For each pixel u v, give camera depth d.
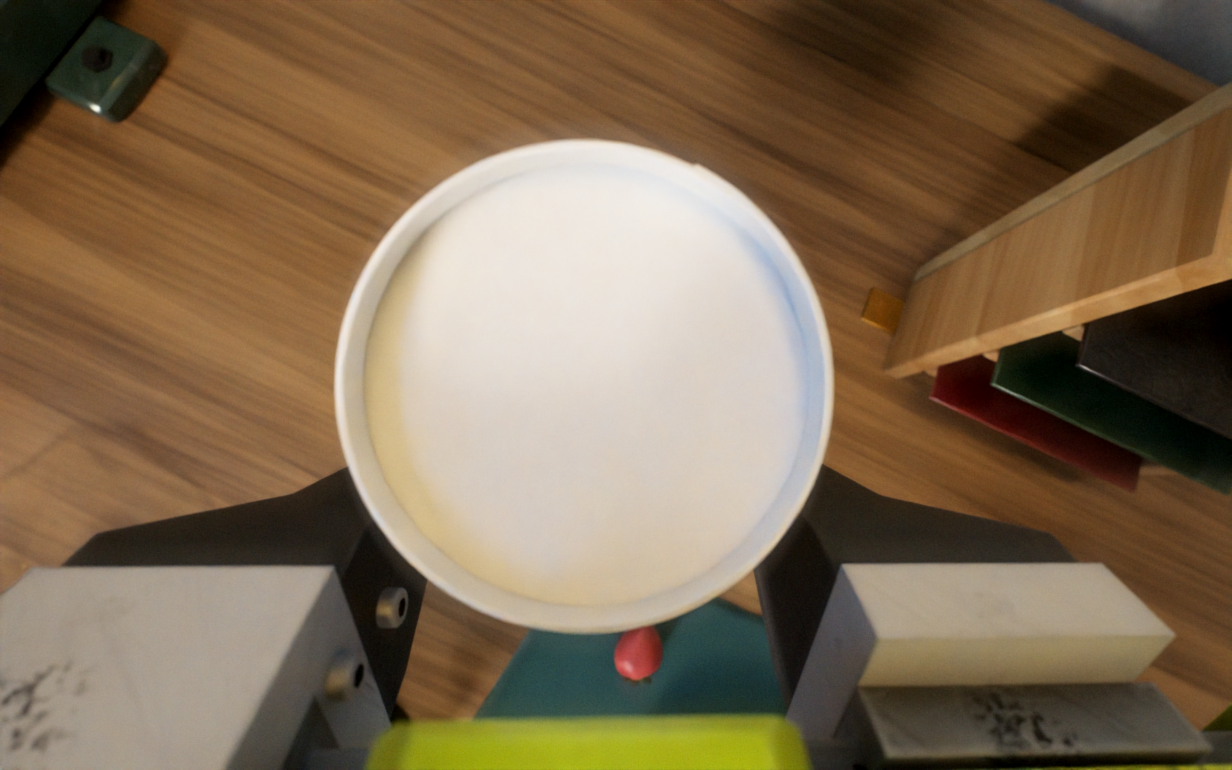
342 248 0.286
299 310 0.278
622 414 0.070
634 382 0.070
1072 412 0.234
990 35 0.290
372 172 0.295
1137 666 0.067
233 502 0.258
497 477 0.071
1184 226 0.161
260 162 0.289
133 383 0.263
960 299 0.260
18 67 0.261
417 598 0.100
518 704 0.255
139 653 0.057
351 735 0.073
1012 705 0.066
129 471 0.256
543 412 0.070
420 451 0.070
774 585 0.097
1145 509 0.308
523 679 0.257
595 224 0.069
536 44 0.320
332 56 0.305
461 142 0.304
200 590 0.064
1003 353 0.235
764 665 0.270
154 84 0.291
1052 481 0.305
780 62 0.336
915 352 0.278
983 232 0.267
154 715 0.052
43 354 0.261
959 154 0.338
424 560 0.065
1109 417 0.235
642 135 0.317
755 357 0.070
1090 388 0.237
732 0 0.333
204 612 0.062
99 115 0.278
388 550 0.085
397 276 0.068
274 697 0.056
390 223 0.291
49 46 0.269
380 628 0.083
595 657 0.262
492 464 0.071
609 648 0.264
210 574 0.066
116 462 0.256
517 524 0.071
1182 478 0.314
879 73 0.337
